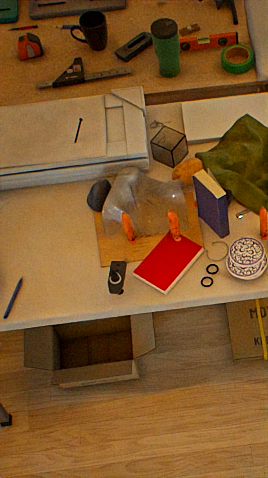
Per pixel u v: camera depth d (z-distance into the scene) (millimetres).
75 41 2700
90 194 2362
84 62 2651
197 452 2837
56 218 2371
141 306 2229
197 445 2849
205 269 2278
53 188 2424
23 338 3064
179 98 3642
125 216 2236
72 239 2334
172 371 2989
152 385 2963
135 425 2889
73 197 2407
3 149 2388
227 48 2621
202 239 2321
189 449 2843
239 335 3011
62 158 2366
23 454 2843
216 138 2490
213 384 2961
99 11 2612
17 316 2214
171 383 2965
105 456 2835
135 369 2889
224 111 2536
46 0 2795
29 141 2403
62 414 2913
